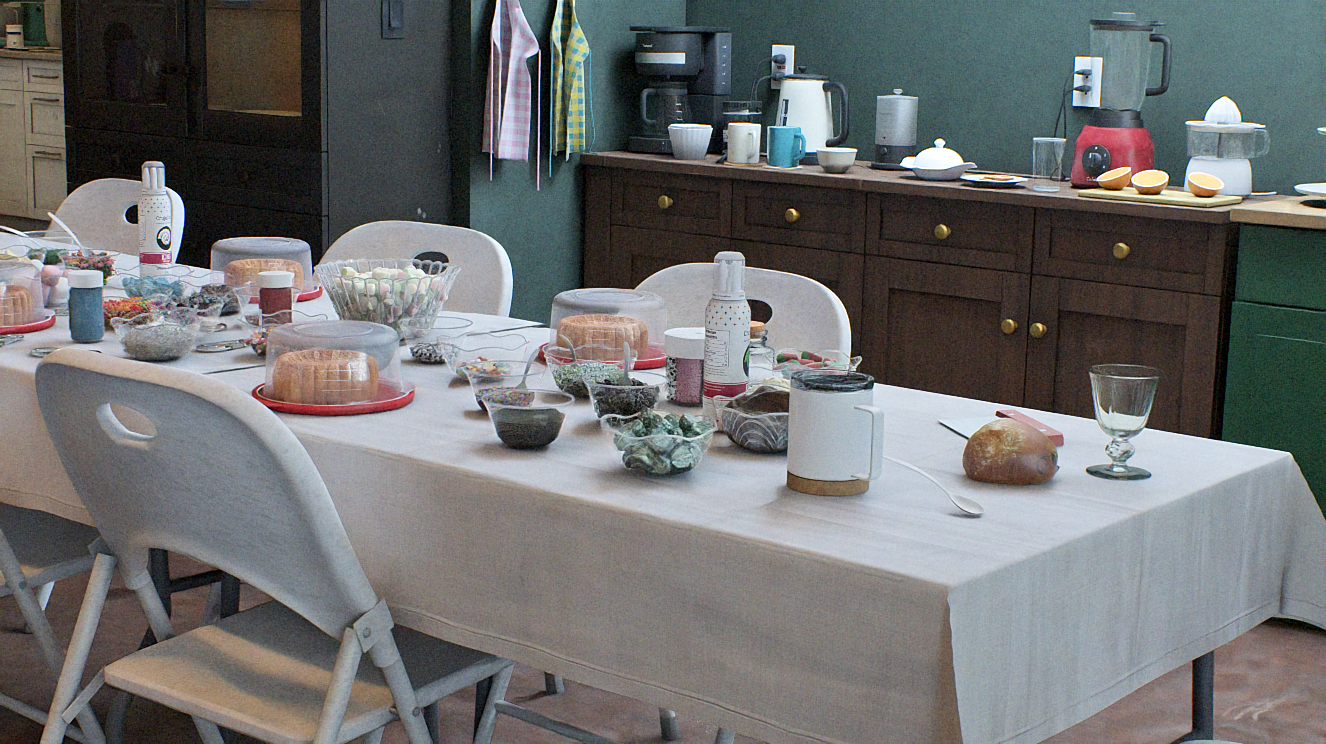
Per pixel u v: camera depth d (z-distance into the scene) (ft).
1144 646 6.816
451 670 7.847
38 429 8.538
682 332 8.255
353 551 7.078
